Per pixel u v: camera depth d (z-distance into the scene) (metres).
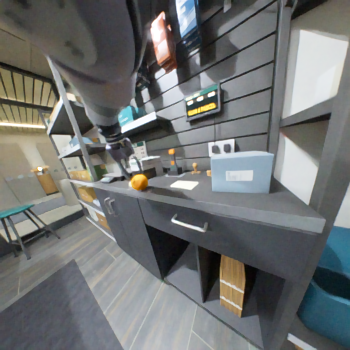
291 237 0.211
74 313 0.642
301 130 0.410
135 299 0.681
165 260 0.710
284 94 0.403
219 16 0.412
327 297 0.252
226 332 0.505
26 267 1.008
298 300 0.272
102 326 0.577
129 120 0.683
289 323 0.309
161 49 0.441
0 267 1.042
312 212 0.197
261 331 0.430
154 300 0.664
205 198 0.321
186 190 0.405
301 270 0.220
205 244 0.354
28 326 0.606
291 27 0.343
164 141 0.770
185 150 0.702
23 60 1.193
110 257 1.014
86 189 1.312
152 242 0.598
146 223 0.531
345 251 0.417
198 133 0.620
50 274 0.912
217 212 0.290
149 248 0.619
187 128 0.646
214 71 0.482
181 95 0.599
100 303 0.680
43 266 0.998
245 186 0.308
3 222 1.070
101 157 1.475
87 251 1.117
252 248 0.266
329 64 0.328
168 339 0.509
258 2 0.350
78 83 0.082
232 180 0.318
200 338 0.500
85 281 0.824
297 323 0.335
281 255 0.233
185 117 0.589
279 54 0.354
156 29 0.416
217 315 0.503
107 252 1.075
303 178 0.452
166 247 0.722
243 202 0.268
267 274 0.390
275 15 0.340
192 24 0.360
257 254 0.264
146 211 0.491
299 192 0.474
